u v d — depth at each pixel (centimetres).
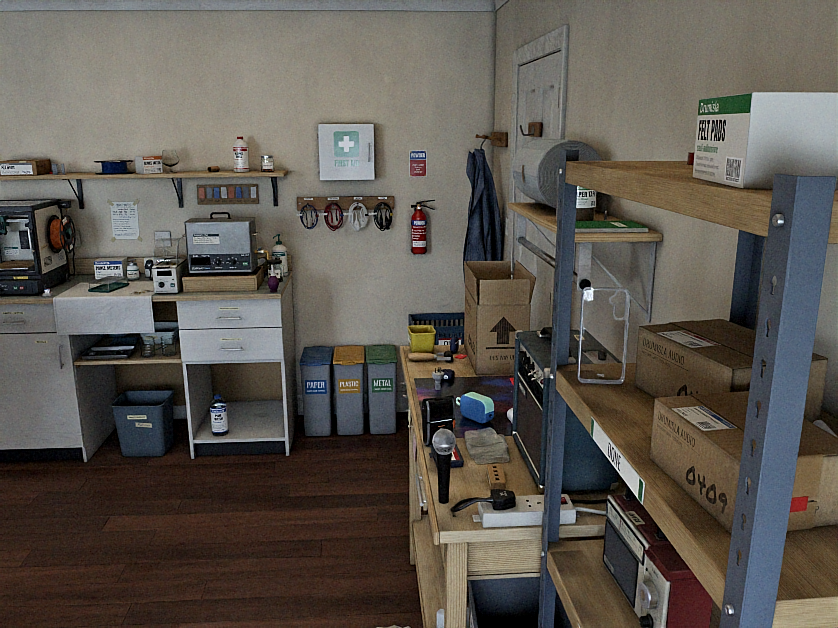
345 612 259.9
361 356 408.4
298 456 384.6
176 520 321.6
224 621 255.0
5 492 345.8
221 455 385.9
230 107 394.1
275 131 399.1
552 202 215.0
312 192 408.8
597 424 110.1
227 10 381.8
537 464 165.5
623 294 209.0
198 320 361.4
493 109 404.8
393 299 427.7
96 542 303.9
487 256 385.8
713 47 151.8
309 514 326.7
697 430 85.3
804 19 120.0
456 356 257.9
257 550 298.5
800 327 60.9
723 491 80.4
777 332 61.0
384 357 405.4
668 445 92.5
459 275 427.1
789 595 68.8
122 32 380.6
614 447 102.6
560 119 264.2
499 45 384.7
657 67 180.9
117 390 426.4
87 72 384.2
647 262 190.7
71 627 251.3
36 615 257.4
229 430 391.3
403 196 413.2
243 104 394.3
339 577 280.4
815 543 77.5
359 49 391.6
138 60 384.6
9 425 367.7
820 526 80.8
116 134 393.1
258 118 396.7
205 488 350.3
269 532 312.0
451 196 415.2
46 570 284.1
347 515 325.7
